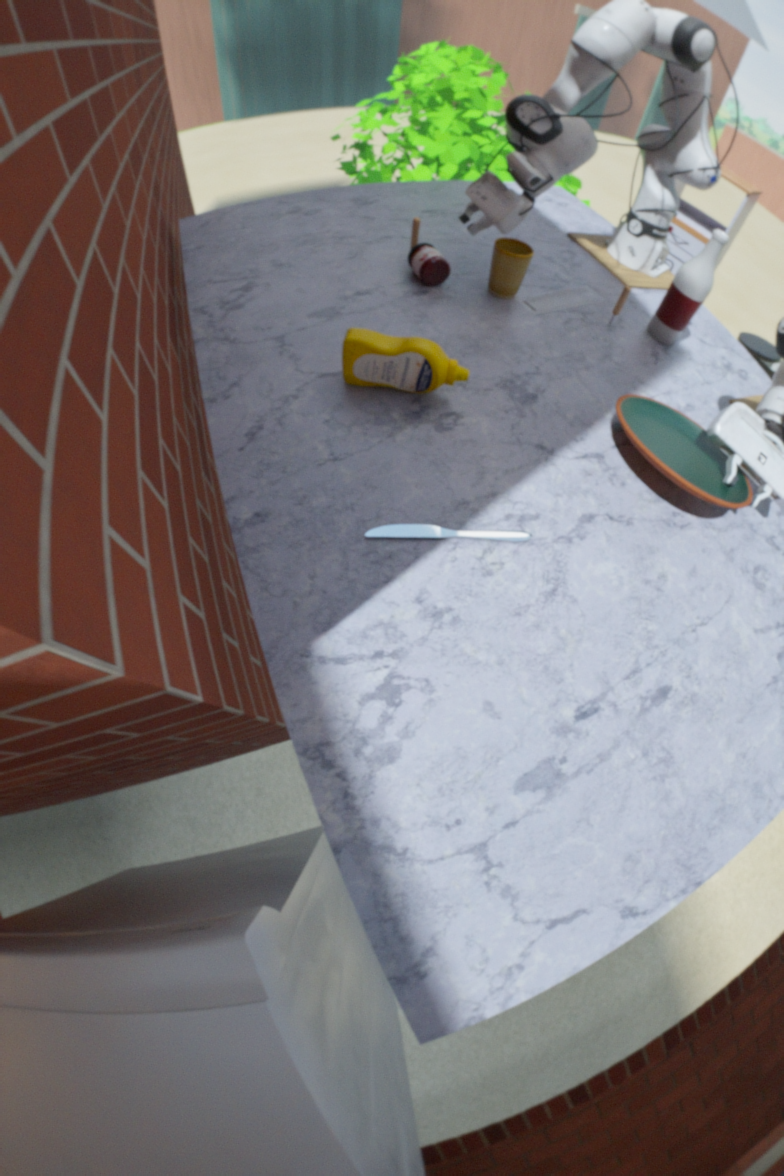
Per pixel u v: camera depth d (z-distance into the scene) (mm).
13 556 160
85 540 241
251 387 633
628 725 486
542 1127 788
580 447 634
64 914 497
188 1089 221
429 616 520
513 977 373
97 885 737
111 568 272
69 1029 225
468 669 500
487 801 448
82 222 279
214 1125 205
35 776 477
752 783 462
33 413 195
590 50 356
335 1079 298
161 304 642
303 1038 295
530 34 2953
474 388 661
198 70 2683
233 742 783
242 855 856
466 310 741
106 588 256
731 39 2383
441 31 2893
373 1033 539
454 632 515
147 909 509
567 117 470
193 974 275
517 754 468
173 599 394
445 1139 706
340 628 507
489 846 430
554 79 3699
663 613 543
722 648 531
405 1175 266
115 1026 239
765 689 512
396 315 720
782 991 942
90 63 230
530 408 655
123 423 359
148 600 328
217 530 735
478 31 2917
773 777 465
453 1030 346
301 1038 291
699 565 576
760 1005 930
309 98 3530
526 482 600
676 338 753
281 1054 252
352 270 773
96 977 258
